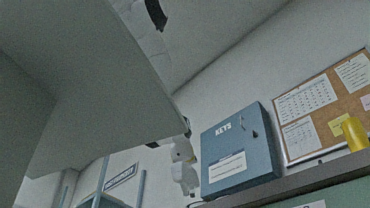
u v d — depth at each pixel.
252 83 1.230
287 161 0.891
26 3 0.171
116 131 0.309
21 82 0.236
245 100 1.245
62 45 0.206
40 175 0.467
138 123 0.286
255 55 1.269
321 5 0.901
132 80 0.230
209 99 1.558
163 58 0.702
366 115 0.634
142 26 0.621
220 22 1.378
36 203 3.256
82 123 0.307
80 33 0.192
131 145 0.329
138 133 0.303
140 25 0.619
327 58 0.829
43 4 0.171
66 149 0.369
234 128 1.130
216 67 1.604
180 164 0.792
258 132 0.984
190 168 0.854
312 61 0.899
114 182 2.424
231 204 0.415
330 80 0.789
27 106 0.240
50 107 0.266
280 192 0.334
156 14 0.582
